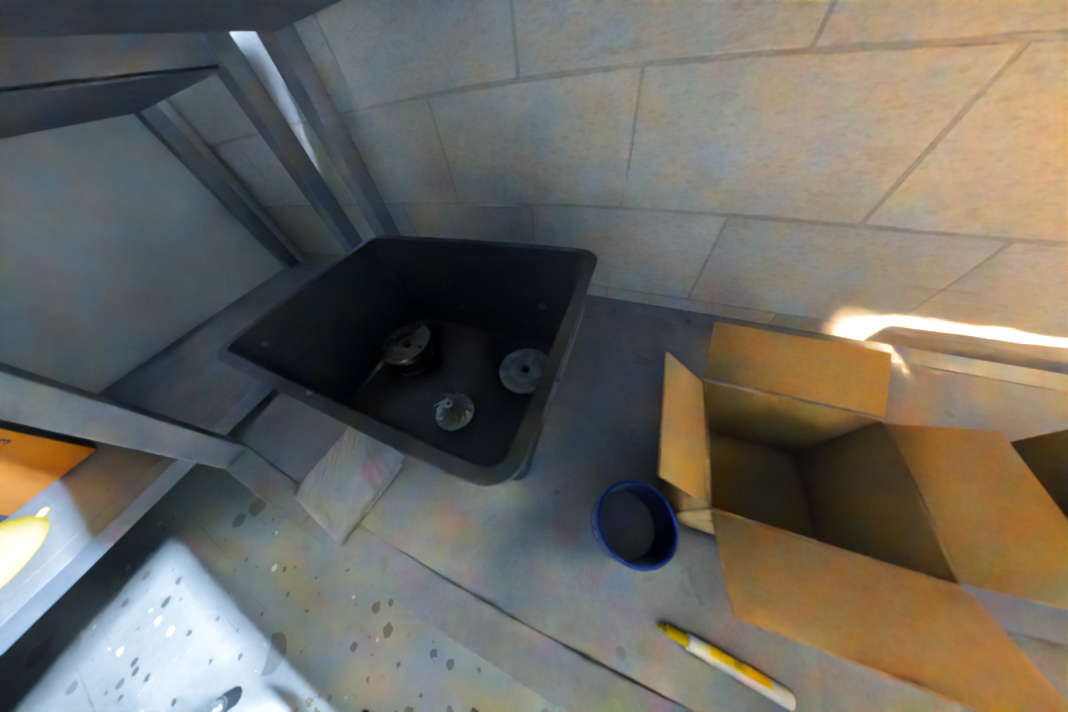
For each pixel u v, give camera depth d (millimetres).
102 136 555
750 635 243
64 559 353
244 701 364
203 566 495
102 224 586
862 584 164
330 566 480
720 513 215
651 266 551
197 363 645
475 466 185
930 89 246
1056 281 313
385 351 492
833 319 485
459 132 469
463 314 566
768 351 285
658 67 315
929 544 184
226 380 586
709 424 372
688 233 469
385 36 384
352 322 481
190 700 367
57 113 374
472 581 301
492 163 496
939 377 390
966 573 164
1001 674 122
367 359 525
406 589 302
